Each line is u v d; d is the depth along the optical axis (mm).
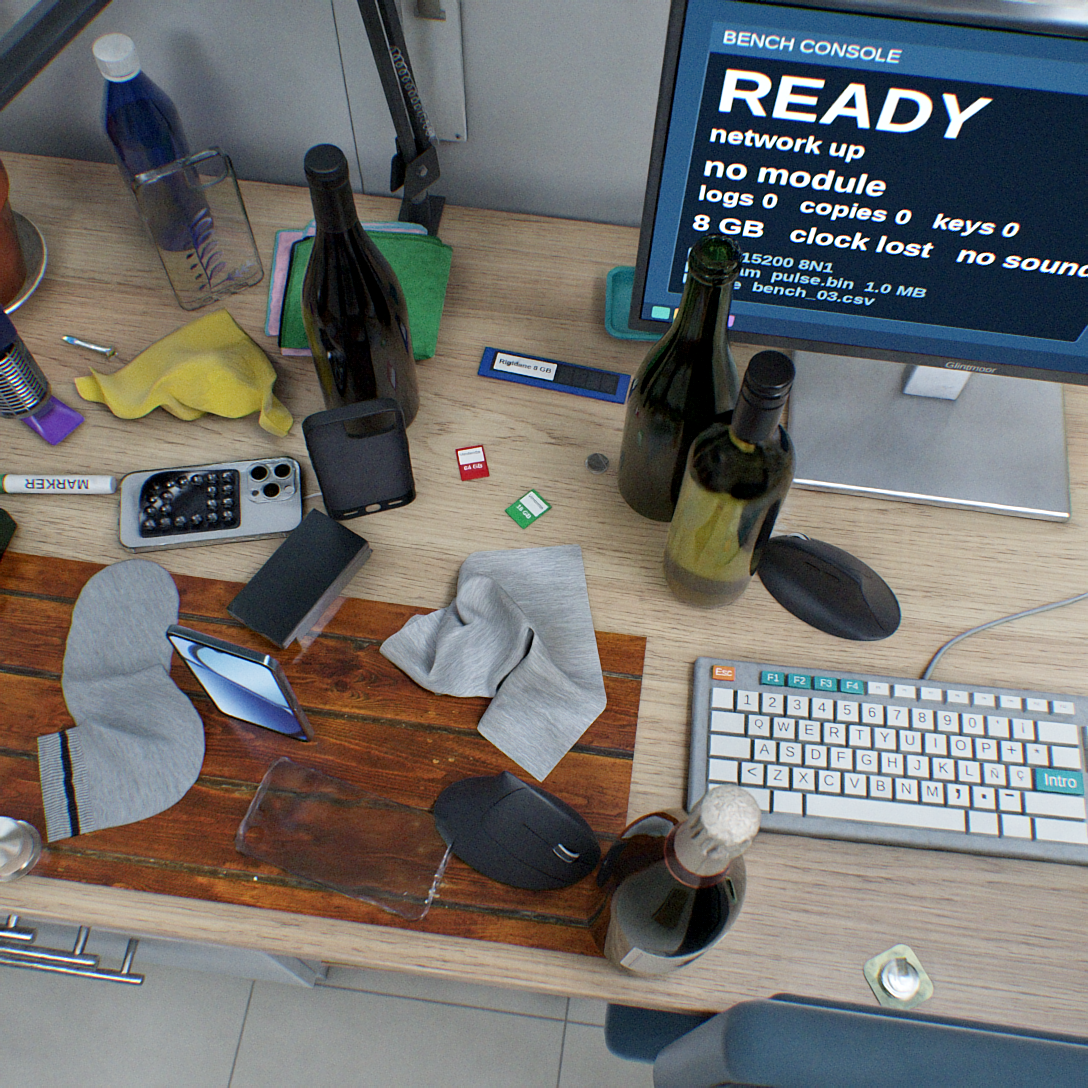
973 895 868
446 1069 1483
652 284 896
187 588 960
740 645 952
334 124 1118
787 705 909
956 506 1006
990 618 968
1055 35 661
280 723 878
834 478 1010
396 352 931
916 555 992
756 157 770
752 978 839
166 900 852
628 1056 1075
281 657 935
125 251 1115
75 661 927
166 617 946
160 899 853
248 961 1272
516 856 840
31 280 1087
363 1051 1490
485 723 908
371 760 900
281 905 851
